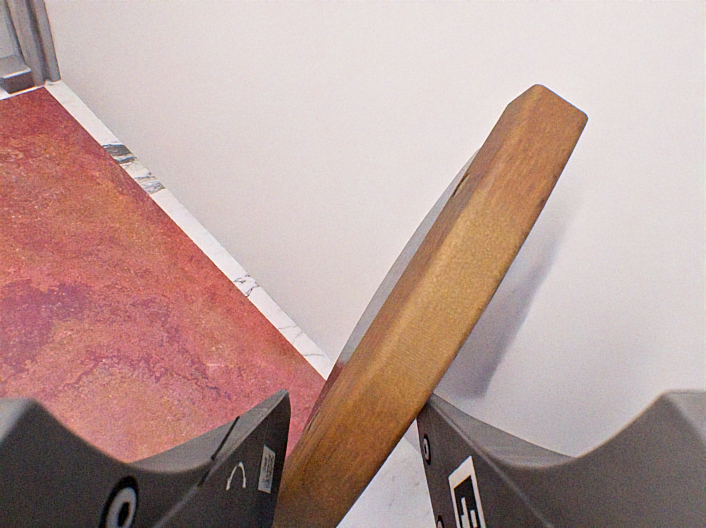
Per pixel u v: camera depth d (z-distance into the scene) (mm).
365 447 120
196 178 492
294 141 355
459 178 202
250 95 356
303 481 124
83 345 448
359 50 270
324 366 537
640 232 229
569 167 232
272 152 381
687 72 182
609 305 264
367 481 123
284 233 443
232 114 385
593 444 340
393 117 283
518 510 65
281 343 528
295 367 522
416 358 117
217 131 414
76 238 489
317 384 524
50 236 480
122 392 444
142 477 53
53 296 457
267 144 379
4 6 471
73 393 428
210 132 422
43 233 478
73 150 530
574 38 199
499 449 82
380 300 211
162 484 58
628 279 247
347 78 288
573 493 51
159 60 407
